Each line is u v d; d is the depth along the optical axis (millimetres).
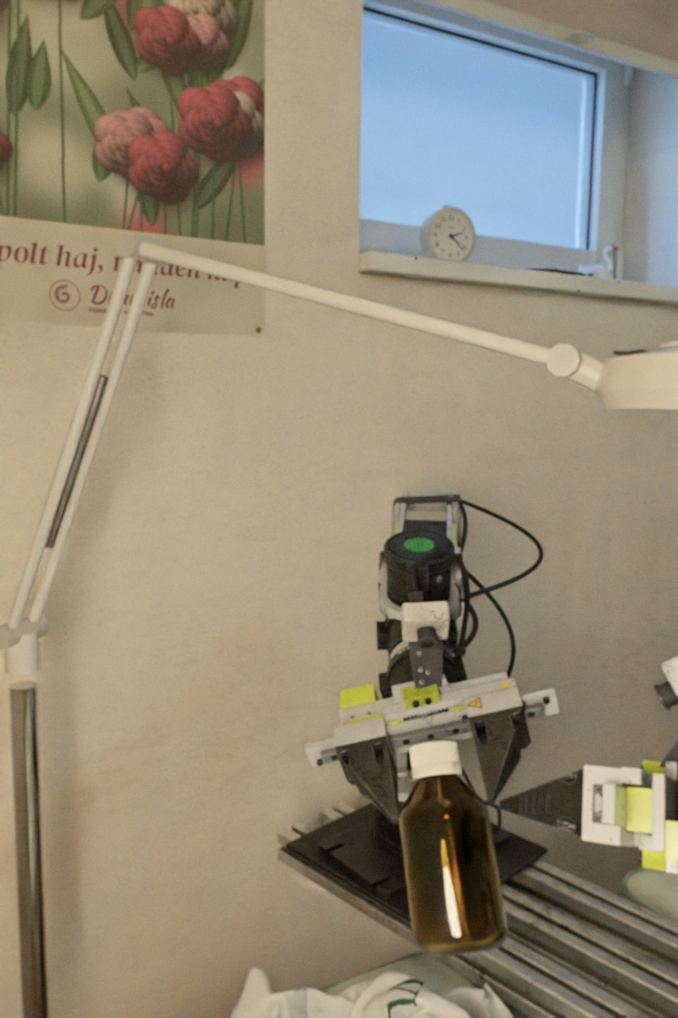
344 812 1091
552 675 1564
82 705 1131
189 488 1169
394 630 740
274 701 1277
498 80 1593
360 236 1460
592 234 1743
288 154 1182
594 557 1582
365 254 1244
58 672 1110
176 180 1108
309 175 1202
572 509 1539
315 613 1294
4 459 1045
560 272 1416
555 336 1468
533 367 1452
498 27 1550
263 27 1141
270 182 1174
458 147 1566
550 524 1516
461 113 1560
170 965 1243
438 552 682
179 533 1170
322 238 1224
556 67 1657
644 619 1673
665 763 498
